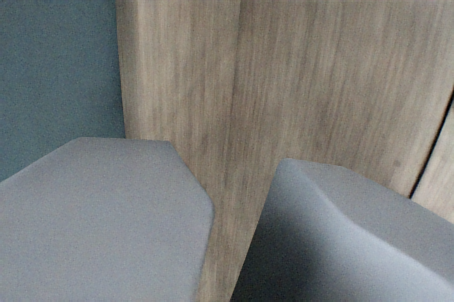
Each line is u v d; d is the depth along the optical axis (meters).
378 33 0.173
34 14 0.159
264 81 0.241
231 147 0.292
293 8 0.202
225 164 0.299
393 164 0.199
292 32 0.210
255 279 0.073
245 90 0.256
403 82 0.175
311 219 0.054
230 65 0.245
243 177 0.297
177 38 0.202
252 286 0.074
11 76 0.166
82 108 0.208
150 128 0.221
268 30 0.221
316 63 0.208
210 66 0.232
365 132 0.204
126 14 0.180
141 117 0.213
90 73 0.201
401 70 0.173
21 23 0.157
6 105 0.171
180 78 0.219
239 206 0.316
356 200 0.052
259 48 0.232
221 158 0.291
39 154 0.200
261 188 0.287
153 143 0.060
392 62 0.175
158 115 0.220
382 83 0.184
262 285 0.068
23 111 0.181
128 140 0.060
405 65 0.170
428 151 0.181
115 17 0.194
